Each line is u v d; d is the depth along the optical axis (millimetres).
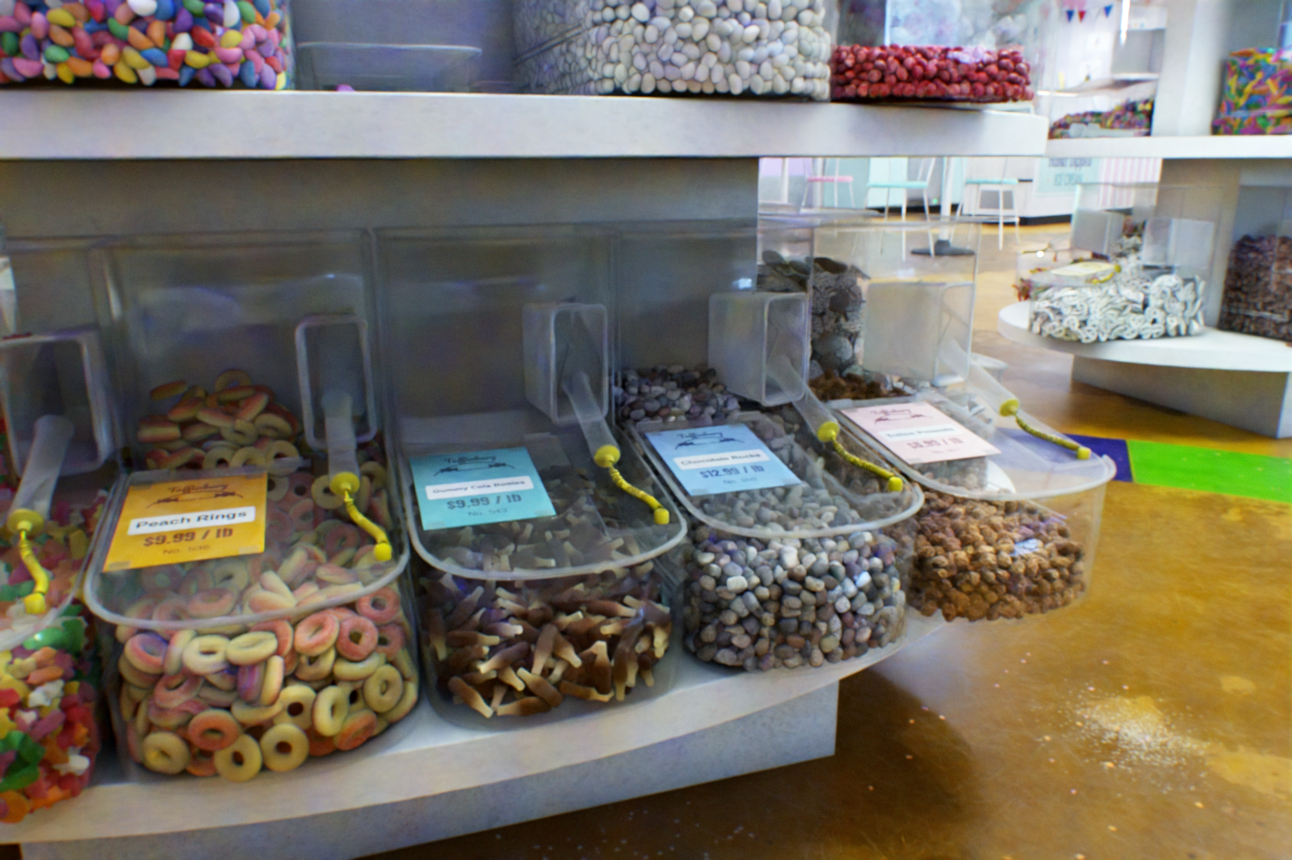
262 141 598
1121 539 1570
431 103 619
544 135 648
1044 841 875
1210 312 2275
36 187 824
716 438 837
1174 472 1902
